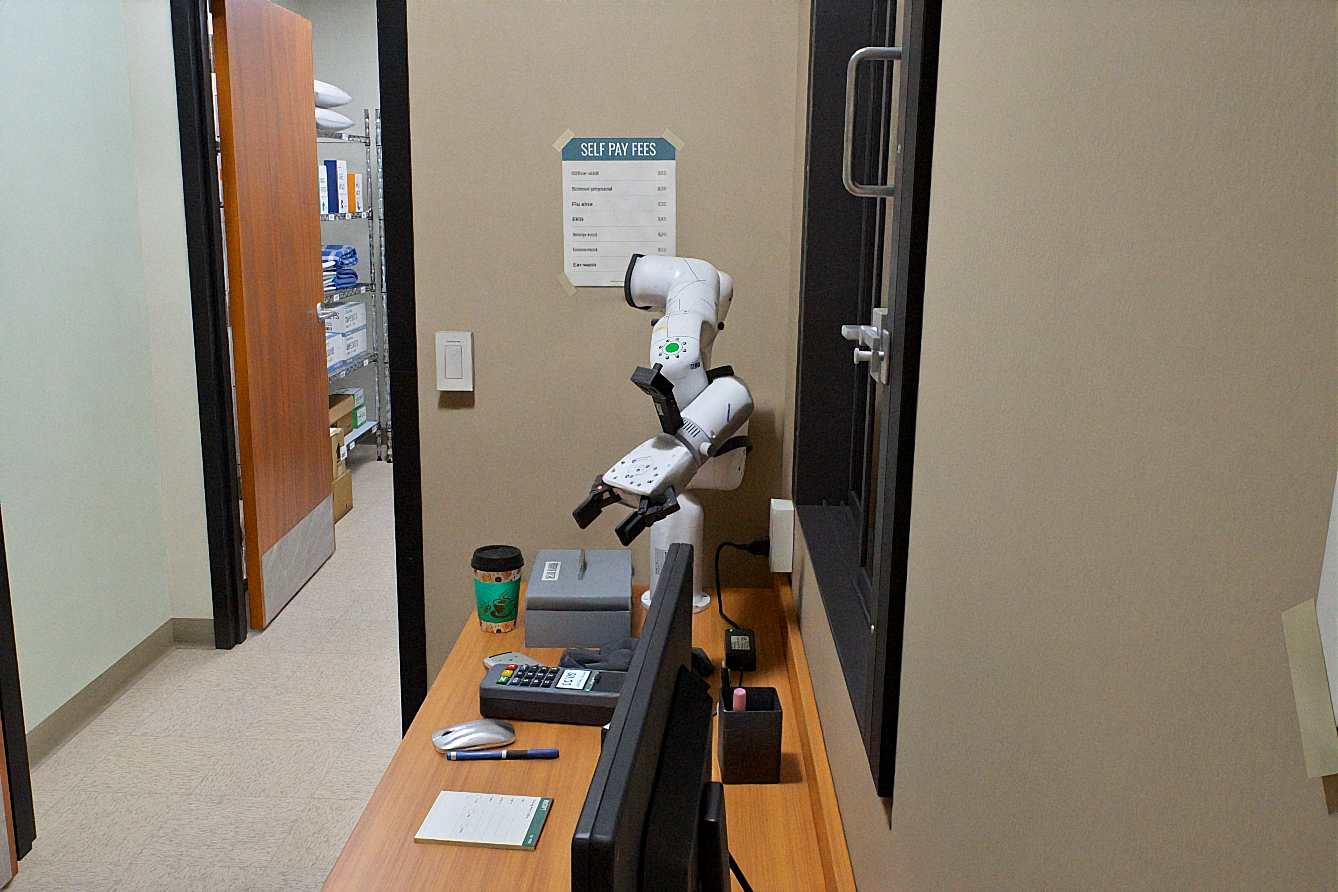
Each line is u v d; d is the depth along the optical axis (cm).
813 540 166.5
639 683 76.1
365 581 450.3
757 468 233.7
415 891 124.3
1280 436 33.7
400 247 225.5
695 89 218.7
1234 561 36.5
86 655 329.0
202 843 270.0
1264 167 35.1
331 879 126.2
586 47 217.8
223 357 367.3
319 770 304.5
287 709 339.6
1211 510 38.2
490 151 222.3
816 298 178.4
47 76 303.2
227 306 373.1
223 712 337.0
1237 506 36.3
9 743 256.7
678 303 183.3
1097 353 49.5
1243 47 36.6
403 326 228.7
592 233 224.6
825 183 174.7
